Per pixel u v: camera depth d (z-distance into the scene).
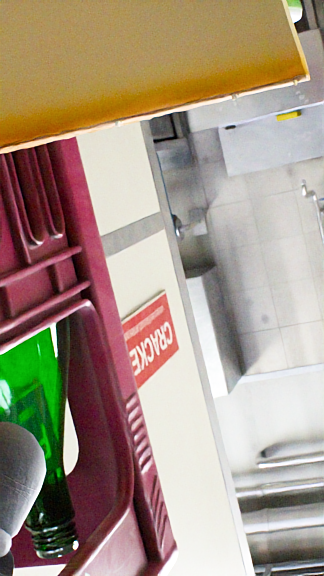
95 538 0.515
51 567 1.217
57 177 0.553
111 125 0.125
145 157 1.900
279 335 4.559
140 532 0.593
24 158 0.515
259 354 4.601
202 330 4.338
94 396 0.601
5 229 0.486
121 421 0.566
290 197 4.429
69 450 1.331
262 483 4.614
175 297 1.916
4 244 0.482
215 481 1.941
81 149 1.584
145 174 1.880
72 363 0.605
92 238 0.570
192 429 1.863
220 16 0.122
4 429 0.122
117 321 0.583
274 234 4.479
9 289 0.479
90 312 0.557
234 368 4.537
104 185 1.655
